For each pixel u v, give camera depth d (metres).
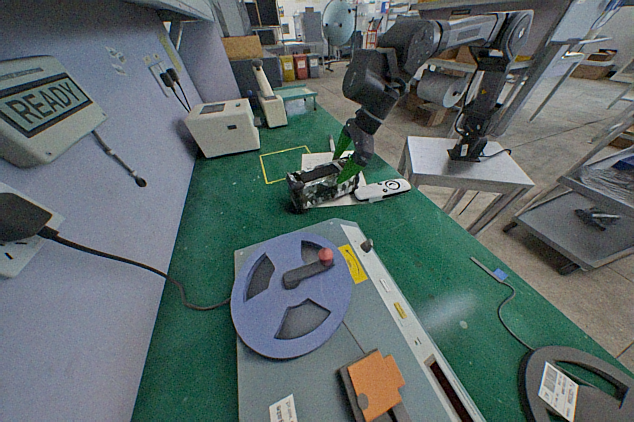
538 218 1.225
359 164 0.371
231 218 0.478
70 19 0.338
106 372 0.227
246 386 0.201
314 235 0.316
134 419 0.236
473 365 0.260
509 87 3.869
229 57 1.061
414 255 0.384
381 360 0.192
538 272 1.118
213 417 0.235
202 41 0.904
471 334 0.285
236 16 1.370
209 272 0.374
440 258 0.377
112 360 0.237
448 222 0.441
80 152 0.280
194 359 0.277
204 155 0.720
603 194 0.860
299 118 0.960
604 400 0.225
